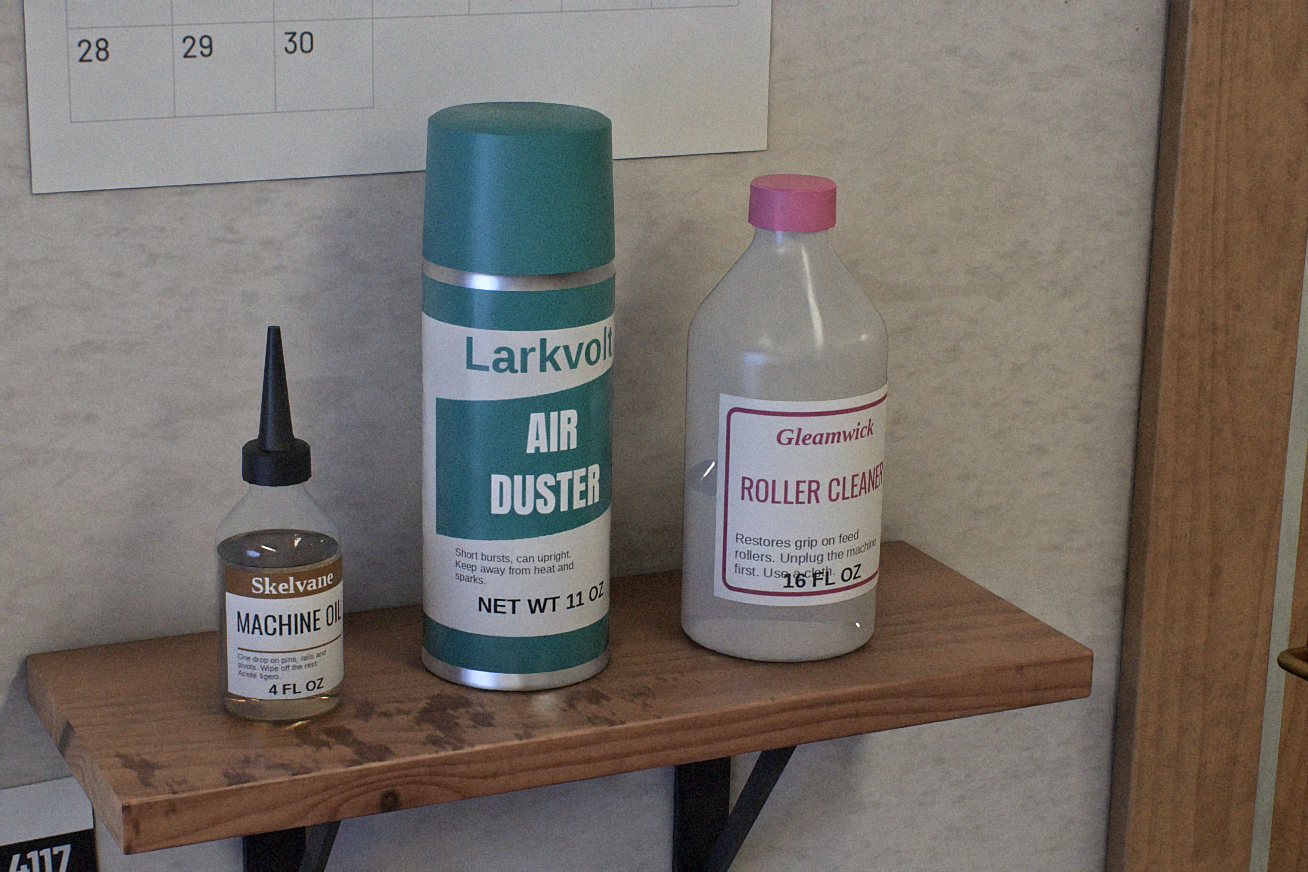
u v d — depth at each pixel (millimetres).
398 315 962
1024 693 951
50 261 903
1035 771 1143
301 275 943
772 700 907
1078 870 1168
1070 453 1107
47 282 904
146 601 950
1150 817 1157
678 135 990
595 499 905
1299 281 1114
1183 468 1114
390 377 967
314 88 925
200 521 951
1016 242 1068
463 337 878
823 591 932
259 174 925
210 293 930
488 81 952
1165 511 1116
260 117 920
